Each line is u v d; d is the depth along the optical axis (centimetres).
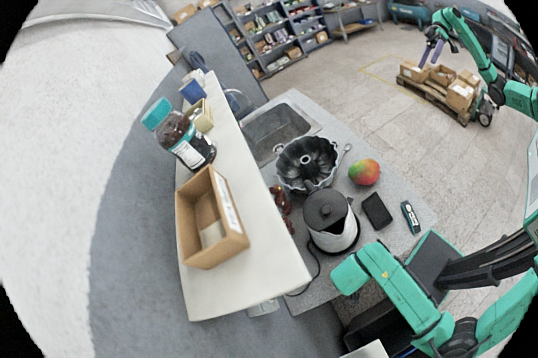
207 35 138.3
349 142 77.3
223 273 22.5
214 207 29.5
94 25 23.3
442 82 143.6
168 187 37.2
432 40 29.5
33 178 7.4
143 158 33.4
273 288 18.8
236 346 22.8
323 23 324.8
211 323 23.1
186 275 24.6
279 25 320.1
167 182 37.8
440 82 147.0
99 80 25.5
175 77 87.5
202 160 35.0
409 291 19.8
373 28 342.5
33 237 5.3
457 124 128.7
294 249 21.0
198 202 32.0
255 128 124.9
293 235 65.8
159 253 24.4
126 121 32.2
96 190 18.3
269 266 20.6
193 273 24.3
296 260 19.7
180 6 221.3
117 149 26.4
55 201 10.4
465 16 98.2
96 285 11.1
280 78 340.9
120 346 8.0
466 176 103.0
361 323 66.2
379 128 178.4
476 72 132.0
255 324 32.3
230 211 24.2
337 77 264.1
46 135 10.5
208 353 17.3
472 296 51.4
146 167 33.0
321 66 305.9
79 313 6.5
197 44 141.1
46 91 9.9
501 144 81.7
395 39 271.7
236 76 180.5
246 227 25.2
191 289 22.8
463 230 86.0
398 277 22.4
